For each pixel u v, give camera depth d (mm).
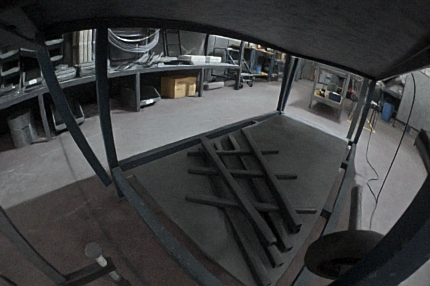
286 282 479
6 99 645
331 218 540
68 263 403
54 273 116
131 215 692
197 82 3534
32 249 93
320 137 1163
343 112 3067
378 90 4689
